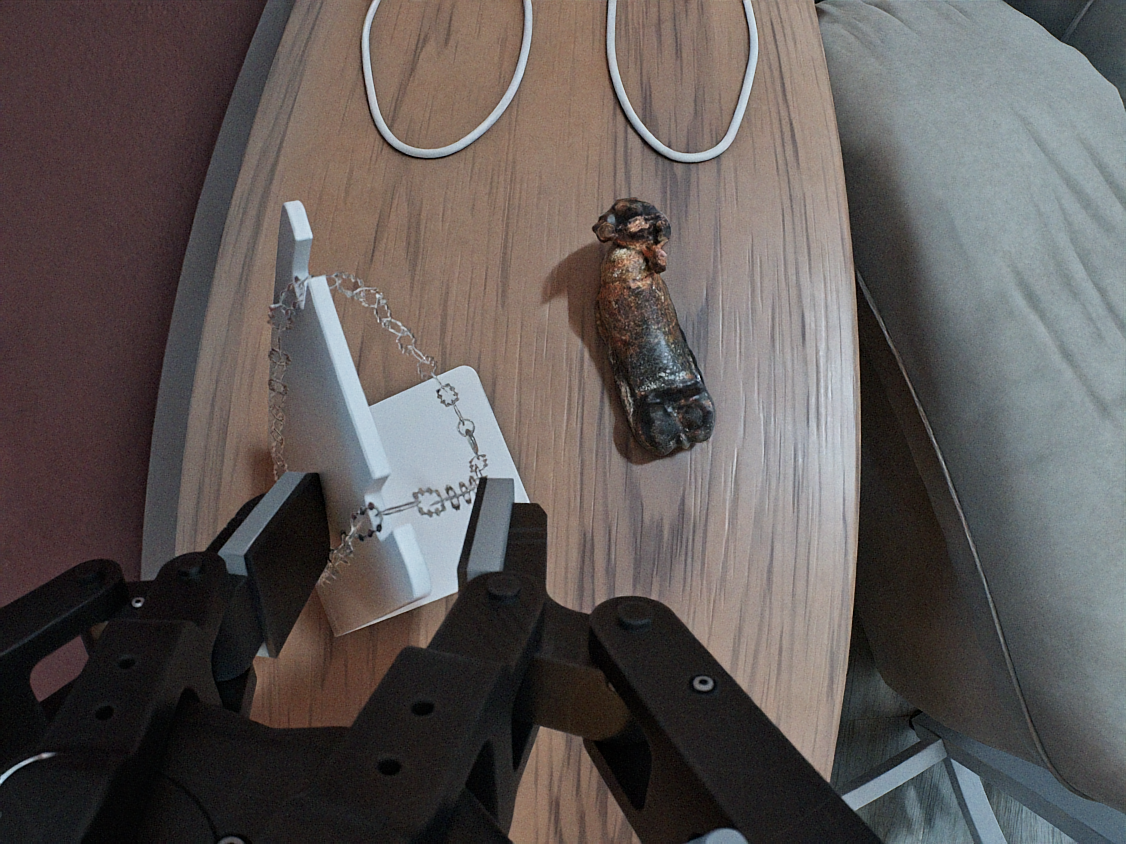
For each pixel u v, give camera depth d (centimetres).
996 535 41.1
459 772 6.0
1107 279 33.9
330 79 26.3
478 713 6.5
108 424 21.6
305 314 10.8
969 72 38.0
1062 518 34.8
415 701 6.7
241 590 10.2
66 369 19.1
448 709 6.6
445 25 26.2
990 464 39.9
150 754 5.7
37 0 15.7
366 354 23.8
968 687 56.6
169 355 25.4
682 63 24.7
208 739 6.4
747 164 23.7
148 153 22.0
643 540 21.8
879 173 41.5
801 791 5.8
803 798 5.8
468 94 25.4
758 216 23.3
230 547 10.5
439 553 22.0
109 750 5.3
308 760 6.4
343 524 12.7
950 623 58.1
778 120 23.9
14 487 16.7
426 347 23.7
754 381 22.3
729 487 21.8
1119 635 32.6
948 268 38.7
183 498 23.7
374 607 12.4
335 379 10.0
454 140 25.0
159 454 25.1
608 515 22.1
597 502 22.2
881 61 40.2
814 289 22.7
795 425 21.9
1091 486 33.2
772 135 23.8
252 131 26.3
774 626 20.9
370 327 24.0
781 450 21.9
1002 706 46.6
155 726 6.0
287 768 6.2
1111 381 32.4
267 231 25.2
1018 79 37.0
